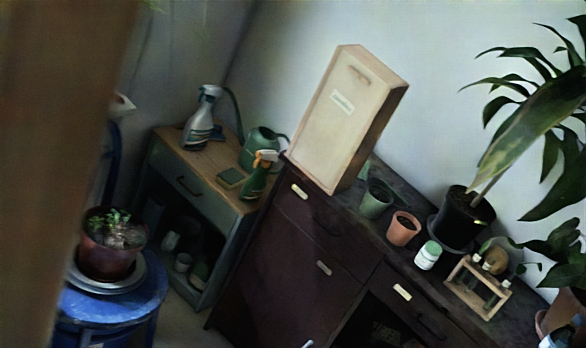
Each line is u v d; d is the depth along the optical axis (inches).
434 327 78.36
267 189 95.77
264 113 99.88
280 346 92.54
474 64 81.21
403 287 78.79
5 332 10.56
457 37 81.21
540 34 76.19
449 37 81.72
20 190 8.62
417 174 90.03
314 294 86.27
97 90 8.46
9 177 8.31
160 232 106.15
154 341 93.35
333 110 73.97
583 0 72.78
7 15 6.81
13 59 7.16
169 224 108.56
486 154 53.80
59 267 10.49
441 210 81.65
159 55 86.23
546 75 66.51
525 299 83.16
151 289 76.39
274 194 84.31
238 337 96.36
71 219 9.88
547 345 70.83
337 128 74.46
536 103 53.24
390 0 84.07
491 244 87.77
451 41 81.75
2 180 8.26
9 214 8.77
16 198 8.67
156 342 93.39
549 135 66.23
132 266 76.13
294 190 82.46
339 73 72.09
